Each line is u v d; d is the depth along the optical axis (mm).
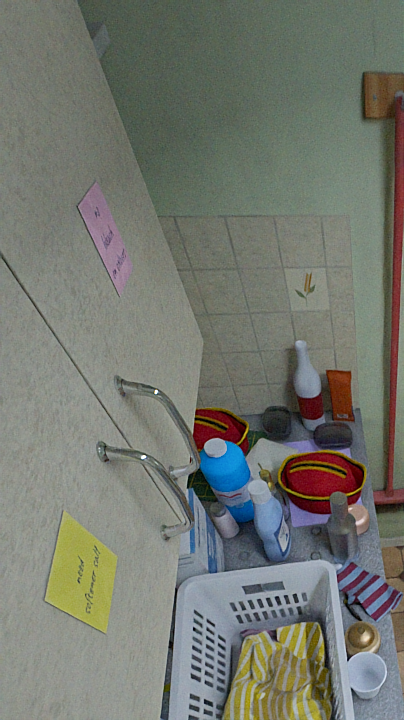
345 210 1021
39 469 311
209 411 1329
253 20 765
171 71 802
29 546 293
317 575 978
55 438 332
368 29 792
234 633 1081
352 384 1428
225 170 930
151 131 864
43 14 379
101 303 423
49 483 320
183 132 872
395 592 1145
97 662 354
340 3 763
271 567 945
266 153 916
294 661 989
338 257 1103
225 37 777
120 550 408
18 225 317
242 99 844
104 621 367
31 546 295
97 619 358
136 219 528
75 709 321
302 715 901
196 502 1023
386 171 970
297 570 952
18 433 294
